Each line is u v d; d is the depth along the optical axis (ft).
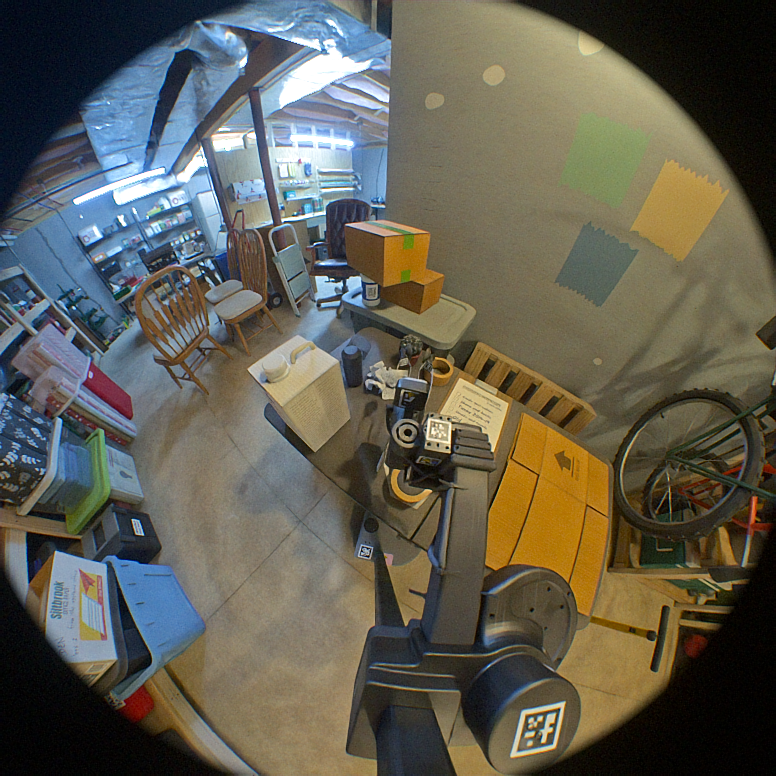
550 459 1.673
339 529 3.162
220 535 2.838
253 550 2.776
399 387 1.005
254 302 5.002
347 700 1.312
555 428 1.943
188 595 2.017
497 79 0.744
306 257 6.895
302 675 1.533
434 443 0.740
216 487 3.395
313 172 7.519
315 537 3.047
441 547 0.527
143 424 4.077
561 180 1.228
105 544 1.543
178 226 8.092
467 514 0.597
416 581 2.631
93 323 6.091
